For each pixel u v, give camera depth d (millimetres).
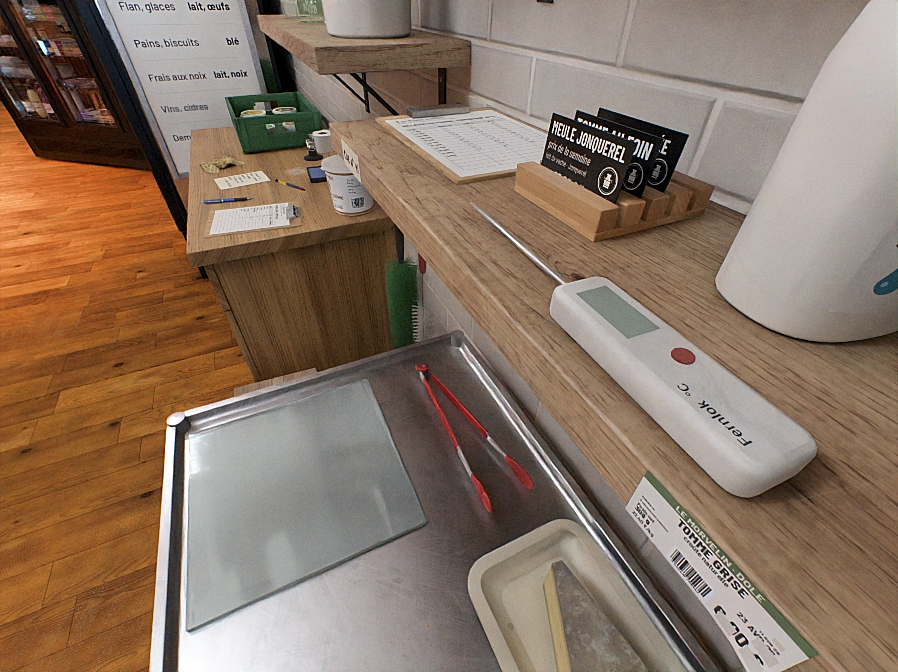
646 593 450
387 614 444
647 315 184
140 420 1693
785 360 187
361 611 446
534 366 200
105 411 1727
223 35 1834
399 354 738
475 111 536
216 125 2015
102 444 1604
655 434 156
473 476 545
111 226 3029
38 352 1997
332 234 1075
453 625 436
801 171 173
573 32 412
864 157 153
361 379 708
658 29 333
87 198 3413
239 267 1043
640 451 150
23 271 2549
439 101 709
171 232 2967
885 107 144
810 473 144
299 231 1042
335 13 571
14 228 2987
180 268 2595
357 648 421
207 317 2218
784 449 131
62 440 1617
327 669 408
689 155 338
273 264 1076
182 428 614
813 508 134
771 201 188
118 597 1207
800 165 173
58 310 2252
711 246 270
